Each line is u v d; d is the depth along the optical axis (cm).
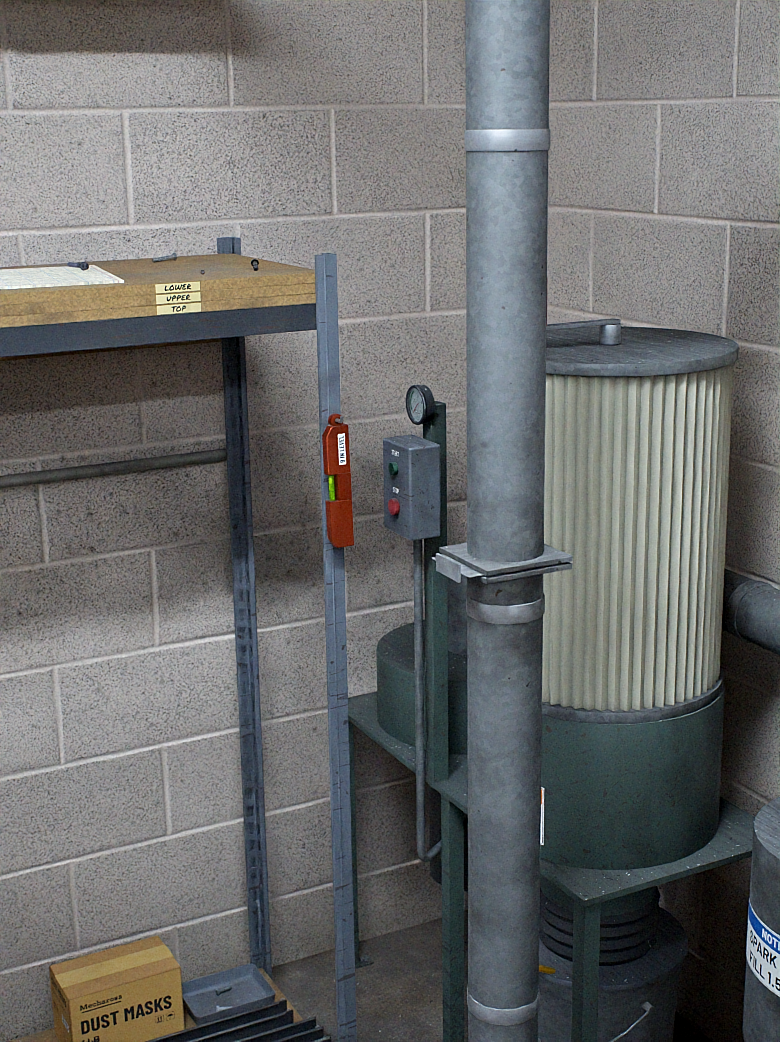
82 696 282.7
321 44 275.1
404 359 298.4
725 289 256.0
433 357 301.4
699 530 223.0
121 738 288.4
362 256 288.9
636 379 212.6
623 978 244.3
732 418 258.6
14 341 211.8
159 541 282.7
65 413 268.5
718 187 253.7
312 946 320.7
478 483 188.8
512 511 188.0
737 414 257.3
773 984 201.0
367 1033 293.4
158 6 259.6
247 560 281.8
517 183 177.3
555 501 220.5
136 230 266.9
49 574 274.1
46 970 292.4
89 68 256.5
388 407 299.2
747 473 257.0
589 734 226.7
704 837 238.4
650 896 249.2
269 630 298.1
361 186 285.4
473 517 190.7
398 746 279.1
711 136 253.6
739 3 243.3
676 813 232.2
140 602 283.8
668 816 231.7
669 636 225.5
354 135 282.3
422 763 262.4
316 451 293.9
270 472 290.3
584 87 284.3
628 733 226.0
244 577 284.0
